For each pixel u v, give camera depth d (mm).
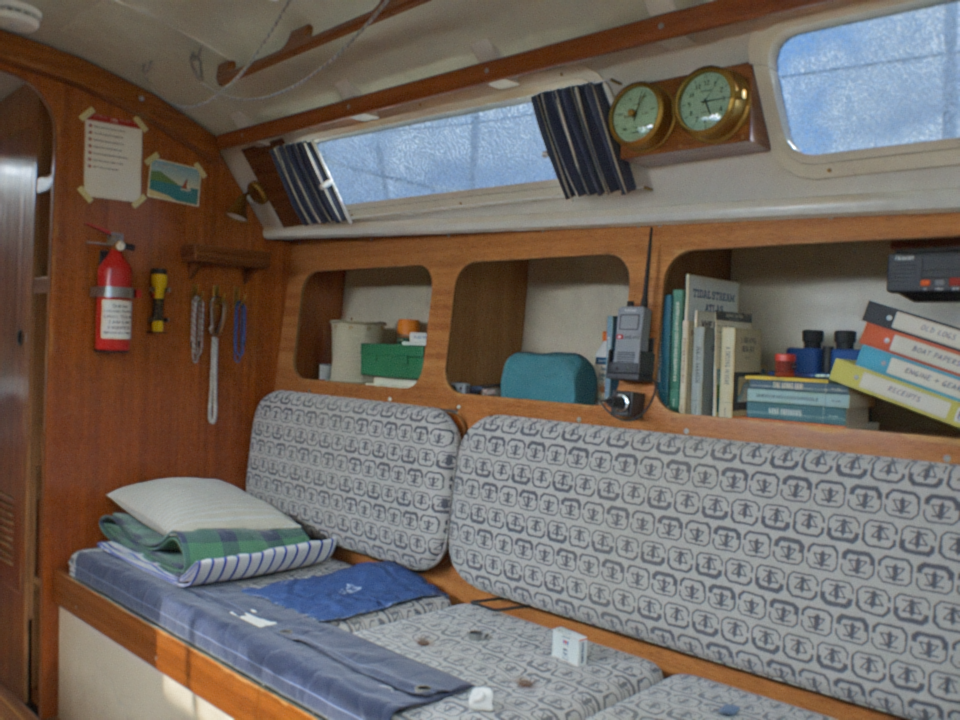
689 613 1441
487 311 2196
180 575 1802
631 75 1549
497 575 1748
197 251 2253
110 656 1885
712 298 1718
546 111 1613
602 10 1468
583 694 1346
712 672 1490
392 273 2616
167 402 2296
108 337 2090
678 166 1593
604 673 1430
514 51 1646
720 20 1333
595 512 1588
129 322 2128
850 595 1257
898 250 1429
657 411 1632
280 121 2101
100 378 2162
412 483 1946
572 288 2217
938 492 1201
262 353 2504
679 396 1650
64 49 2019
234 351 2412
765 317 1867
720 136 1424
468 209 1986
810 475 1334
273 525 2019
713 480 1443
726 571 1400
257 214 2479
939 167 1300
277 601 1711
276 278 2530
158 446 2281
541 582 1667
